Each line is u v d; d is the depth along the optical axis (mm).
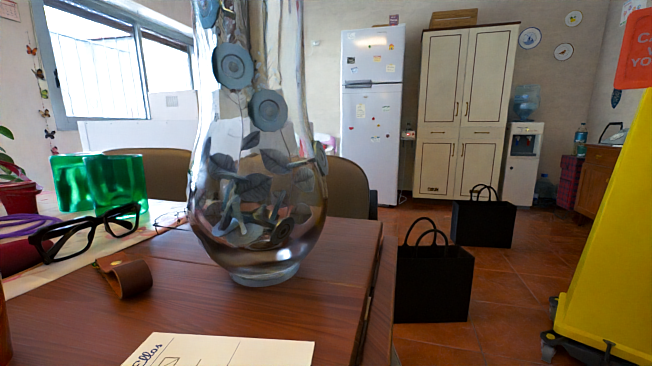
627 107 2514
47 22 2185
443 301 1296
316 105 3807
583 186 2492
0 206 579
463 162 3095
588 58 2955
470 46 2846
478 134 3000
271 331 225
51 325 233
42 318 241
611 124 2608
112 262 310
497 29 2757
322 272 316
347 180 705
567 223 2662
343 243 394
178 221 453
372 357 232
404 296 1285
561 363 1092
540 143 2936
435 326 1296
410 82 3445
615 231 978
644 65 931
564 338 1083
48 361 197
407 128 3256
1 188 483
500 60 2806
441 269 1259
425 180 3244
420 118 3114
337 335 221
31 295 274
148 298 269
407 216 2879
